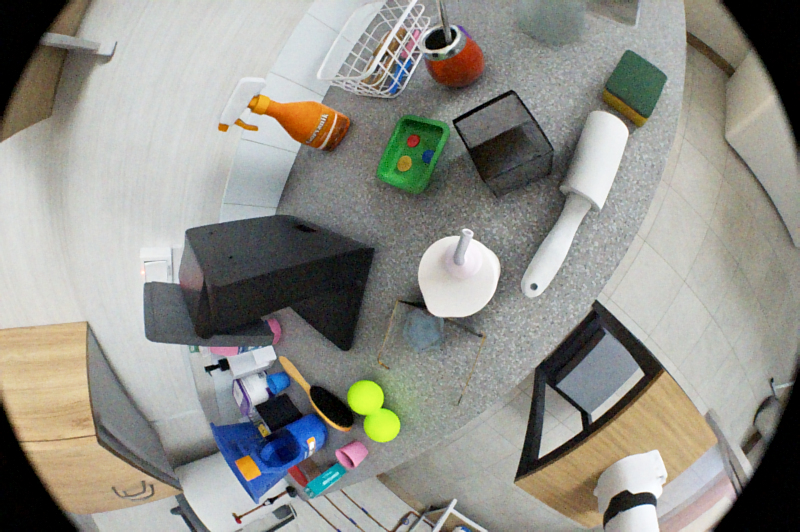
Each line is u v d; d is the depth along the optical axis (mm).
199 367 623
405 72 326
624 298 749
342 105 410
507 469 1031
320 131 364
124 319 327
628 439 223
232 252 259
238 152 389
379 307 377
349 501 1250
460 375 303
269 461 370
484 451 1131
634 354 332
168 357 492
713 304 401
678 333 542
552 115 216
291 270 251
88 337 210
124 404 309
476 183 282
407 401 355
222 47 229
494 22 228
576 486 265
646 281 678
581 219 192
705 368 380
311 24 296
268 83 338
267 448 370
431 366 329
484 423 1144
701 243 463
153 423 487
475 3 235
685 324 519
